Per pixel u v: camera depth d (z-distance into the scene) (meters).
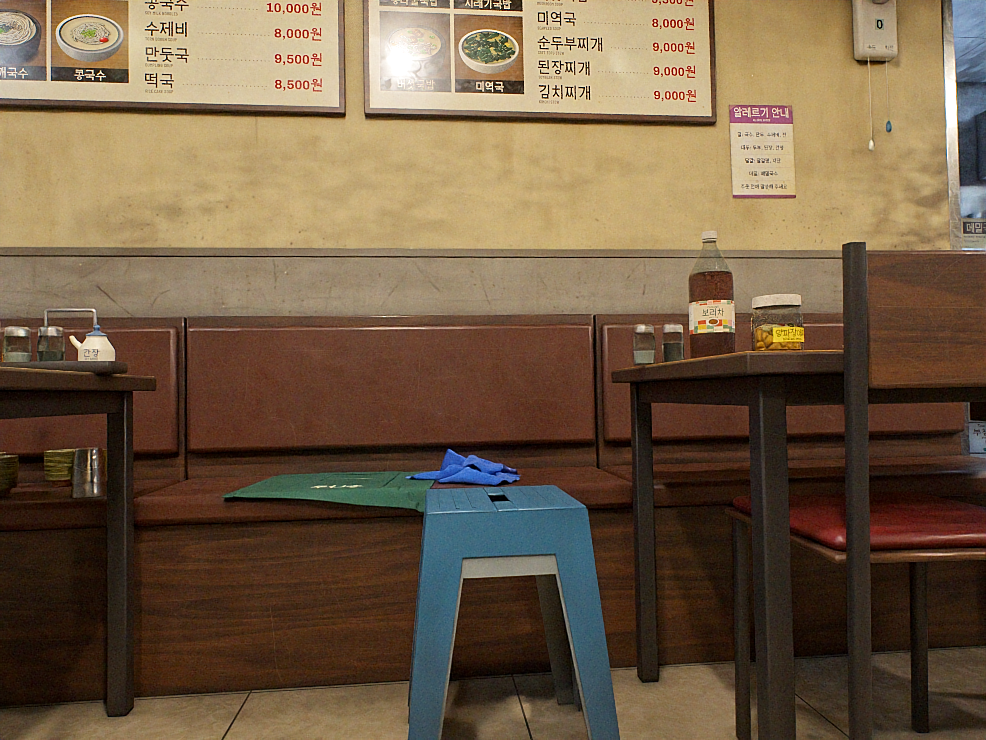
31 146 1.878
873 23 2.104
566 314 1.963
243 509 1.491
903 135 2.152
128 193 1.901
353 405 1.855
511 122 2.021
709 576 1.627
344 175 1.965
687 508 1.626
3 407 1.027
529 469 1.888
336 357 1.854
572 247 2.029
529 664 1.575
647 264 2.048
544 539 1.107
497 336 1.902
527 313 2.005
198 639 1.501
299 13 1.944
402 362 1.872
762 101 2.106
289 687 1.518
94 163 1.894
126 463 1.417
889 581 1.674
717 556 1.630
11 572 1.466
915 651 1.277
